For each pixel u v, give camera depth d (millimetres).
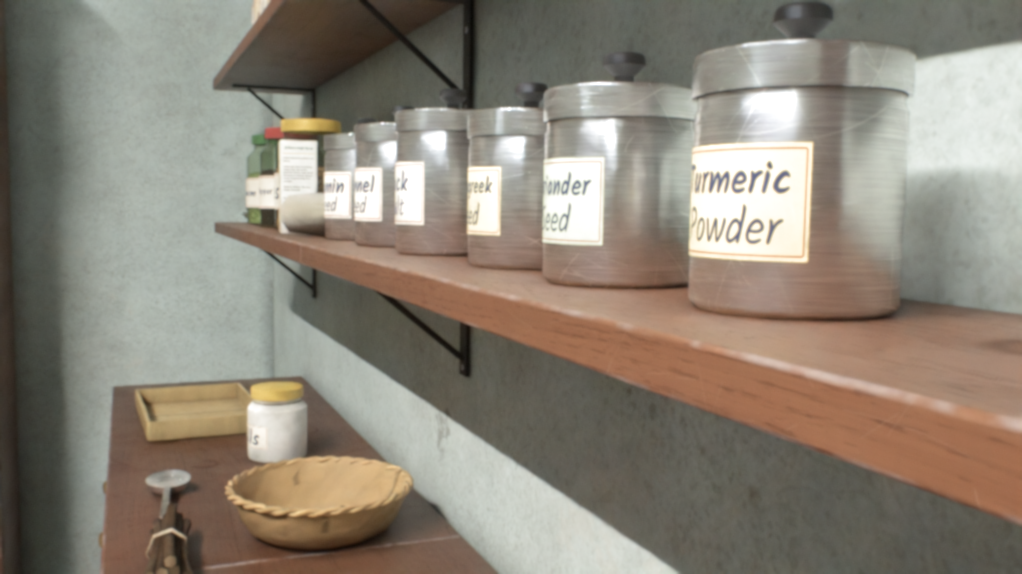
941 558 473
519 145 651
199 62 2505
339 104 1775
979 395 232
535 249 656
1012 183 432
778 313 385
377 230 973
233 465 1439
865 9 515
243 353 2615
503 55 1006
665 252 520
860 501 526
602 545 815
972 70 451
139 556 1065
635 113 507
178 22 2477
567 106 522
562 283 538
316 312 2030
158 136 2483
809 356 290
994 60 440
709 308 410
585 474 843
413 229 826
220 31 2519
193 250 2541
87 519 2499
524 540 977
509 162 654
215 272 2568
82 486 2487
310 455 1502
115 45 2425
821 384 263
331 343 1886
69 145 2405
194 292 2552
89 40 2401
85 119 2413
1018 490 205
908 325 373
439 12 1173
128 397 1922
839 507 540
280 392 1448
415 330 1333
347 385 1755
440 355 1229
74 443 2471
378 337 1531
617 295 482
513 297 473
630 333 362
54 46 2372
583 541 849
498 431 1040
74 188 2418
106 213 2451
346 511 1059
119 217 2464
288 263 2369
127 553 1074
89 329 2460
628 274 516
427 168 814
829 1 541
